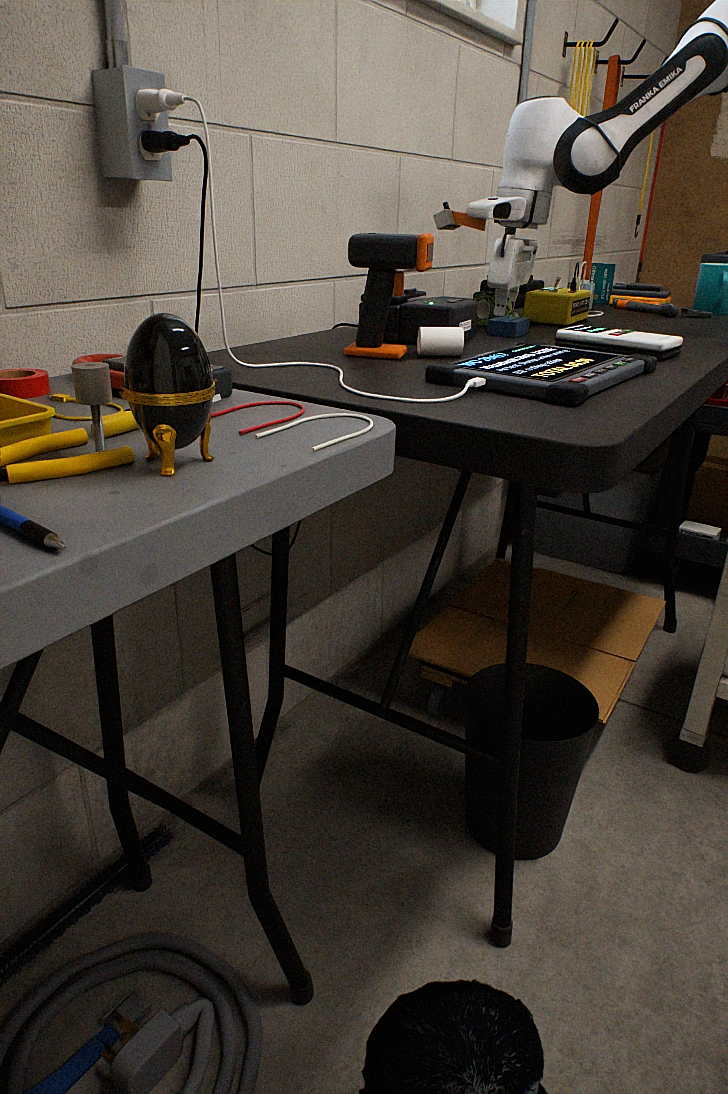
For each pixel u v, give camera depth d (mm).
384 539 1633
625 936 1028
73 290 846
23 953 966
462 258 1614
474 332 1131
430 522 1812
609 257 2487
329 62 1109
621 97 2202
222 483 516
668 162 2637
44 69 757
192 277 989
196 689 1211
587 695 1138
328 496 596
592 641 1488
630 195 2512
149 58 854
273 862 1132
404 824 1208
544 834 1121
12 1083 821
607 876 1121
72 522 446
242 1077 836
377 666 1627
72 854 1067
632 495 1962
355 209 1251
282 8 1005
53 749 685
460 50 1402
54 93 772
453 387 820
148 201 901
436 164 1431
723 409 1746
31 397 732
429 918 1048
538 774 1053
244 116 996
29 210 780
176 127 909
